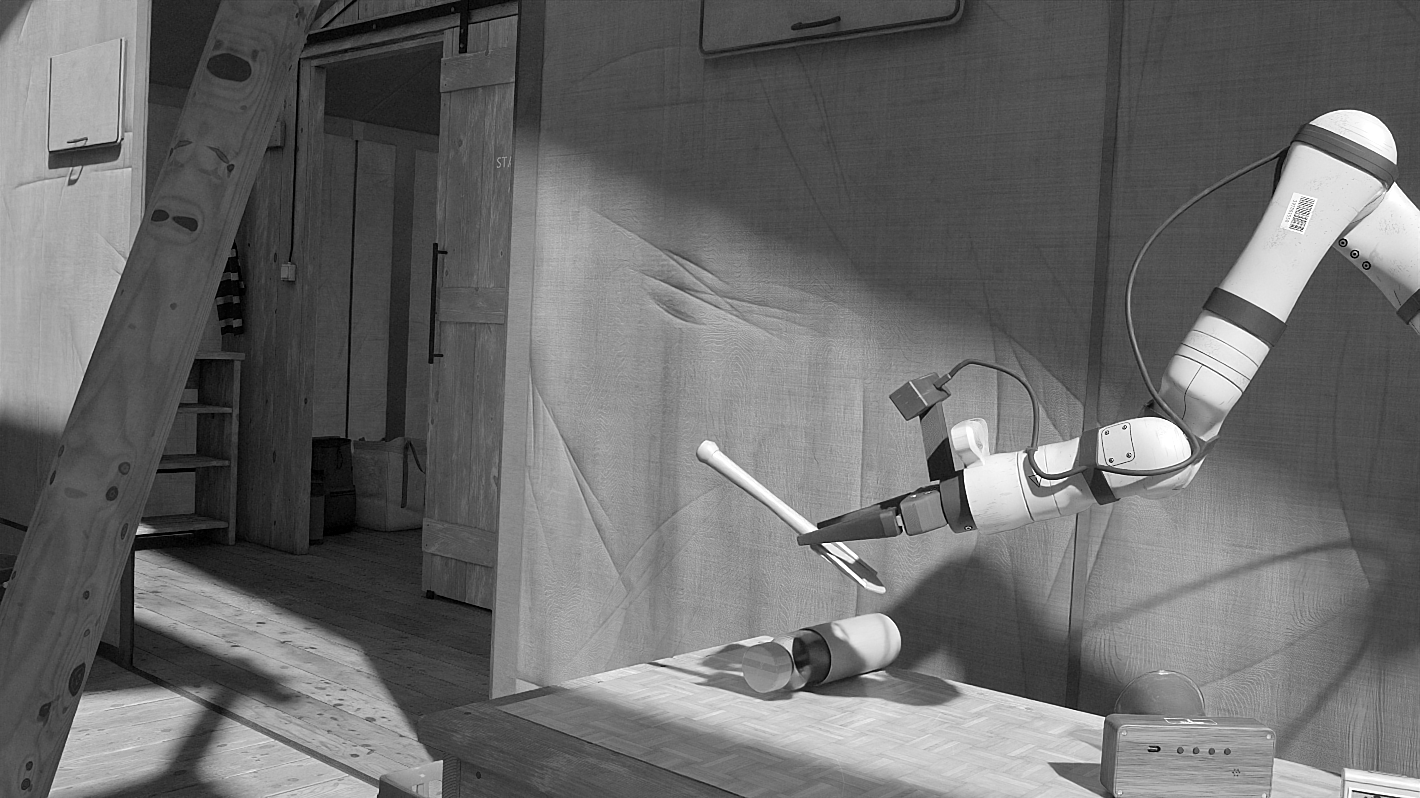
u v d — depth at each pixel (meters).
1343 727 1.404
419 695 3.278
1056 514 1.186
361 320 6.087
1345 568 1.404
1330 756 1.413
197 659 3.506
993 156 1.687
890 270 1.794
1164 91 1.535
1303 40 1.430
